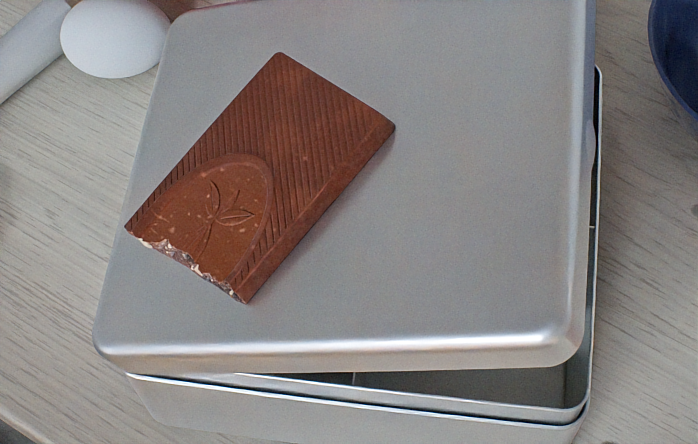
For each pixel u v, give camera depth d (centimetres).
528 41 39.1
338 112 40.2
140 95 56.0
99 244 52.3
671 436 46.8
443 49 40.6
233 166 41.2
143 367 41.2
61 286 51.4
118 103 55.9
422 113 39.6
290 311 38.0
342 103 40.3
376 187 38.9
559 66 38.1
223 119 42.5
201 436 47.8
